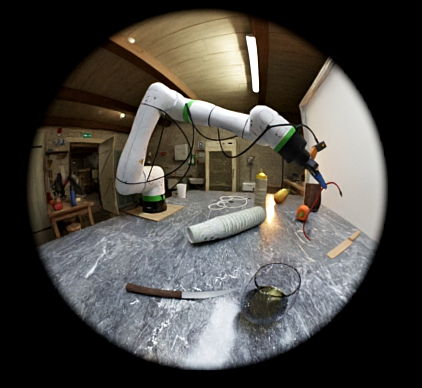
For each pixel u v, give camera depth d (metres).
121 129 3.435
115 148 3.477
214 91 2.141
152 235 0.449
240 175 3.354
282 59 0.882
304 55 0.626
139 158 0.476
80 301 0.091
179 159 3.720
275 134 0.305
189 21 0.455
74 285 0.119
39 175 0.786
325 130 0.600
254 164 3.186
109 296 0.144
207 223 0.406
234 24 0.483
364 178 0.267
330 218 0.475
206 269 0.285
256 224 0.506
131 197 3.898
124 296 0.160
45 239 0.809
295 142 0.284
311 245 0.311
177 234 0.471
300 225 0.474
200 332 0.112
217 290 0.214
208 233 0.385
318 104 0.588
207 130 3.461
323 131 0.633
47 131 1.070
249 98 2.316
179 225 0.553
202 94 2.270
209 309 0.164
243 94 2.174
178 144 3.835
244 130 0.455
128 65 0.979
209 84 1.875
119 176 0.468
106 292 0.151
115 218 0.574
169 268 0.281
